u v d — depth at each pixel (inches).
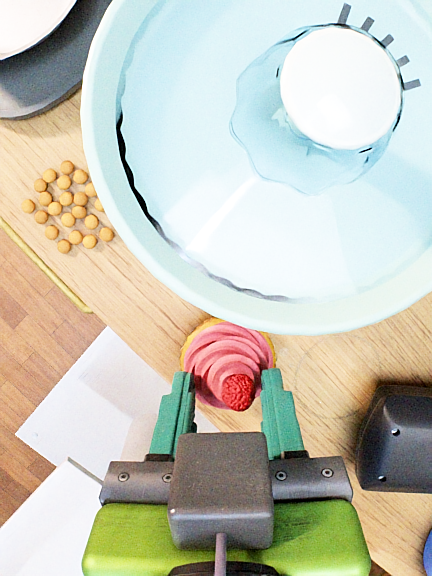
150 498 5.18
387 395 10.48
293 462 5.66
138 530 4.65
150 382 43.71
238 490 4.30
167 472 5.62
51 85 9.40
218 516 4.04
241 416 11.64
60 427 43.98
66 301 42.11
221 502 4.16
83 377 43.13
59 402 43.45
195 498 4.23
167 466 5.74
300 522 4.64
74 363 43.32
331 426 11.91
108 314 10.86
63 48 9.25
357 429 12.00
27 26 8.96
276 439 6.66
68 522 16.74
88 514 16.72
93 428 44.24
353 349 11.52
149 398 44.03
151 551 4.36
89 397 43.57
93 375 43.16
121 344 42.77
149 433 39.78
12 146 9.92
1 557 16.94
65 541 16.93
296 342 11.36
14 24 8.92
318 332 6.43
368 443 10.46
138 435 39.41
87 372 43.06
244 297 6.61
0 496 45.71
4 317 41.93
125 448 38.09
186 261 6.51
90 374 43.12
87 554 4.35
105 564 4.22
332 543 4.30
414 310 11.45
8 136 9.86
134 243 6.00
